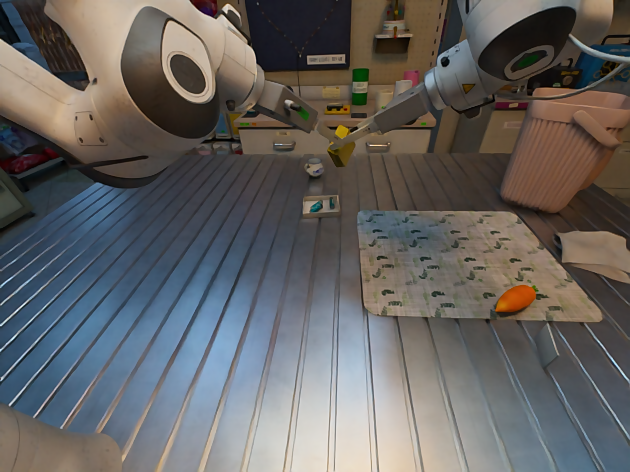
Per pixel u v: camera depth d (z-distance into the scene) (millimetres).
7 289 625
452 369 441
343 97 1478
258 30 1330
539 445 355
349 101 1443
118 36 198
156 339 507
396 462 350
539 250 650
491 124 1400
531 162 707
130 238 763
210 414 404
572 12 242
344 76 1423
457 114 1793
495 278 587
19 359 485
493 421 386
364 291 576
